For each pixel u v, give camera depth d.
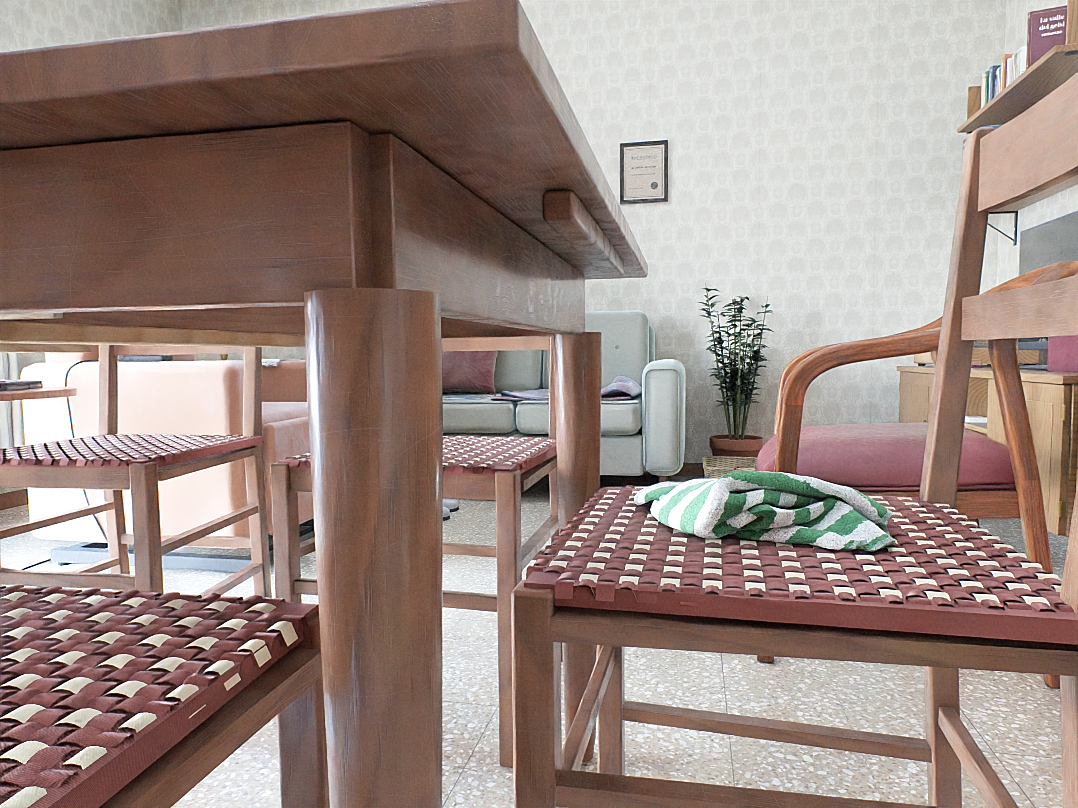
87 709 0.345
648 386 2.899
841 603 0.486
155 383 1.989
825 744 0.853
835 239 3.501
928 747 0.823
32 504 2.106
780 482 0.633
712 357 3.661
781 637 0.490
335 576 0.371
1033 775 1.071
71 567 2.205
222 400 1.950
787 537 0.624
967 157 0.774
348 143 0.364
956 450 0.788
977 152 0.763
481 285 0.548
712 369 3.666
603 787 0.536
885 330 3.484
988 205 0.744
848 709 1.275
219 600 0.502
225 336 0.745
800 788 1.046
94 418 2.038
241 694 0.411
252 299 0.381
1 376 2.925
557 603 0.533
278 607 0.490
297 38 0.303
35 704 0.354
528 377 3.543
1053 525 1.908
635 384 3.229
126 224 0.393
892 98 3.404
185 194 0.384
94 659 0.403
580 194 0.543
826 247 3.512
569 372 1.064
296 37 0.303
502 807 1.010
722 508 0.622
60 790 0.284
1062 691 0.484
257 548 1.591
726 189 3.589
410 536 0.372
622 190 3.679
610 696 0.921
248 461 1.568
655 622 0.514
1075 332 0.551
